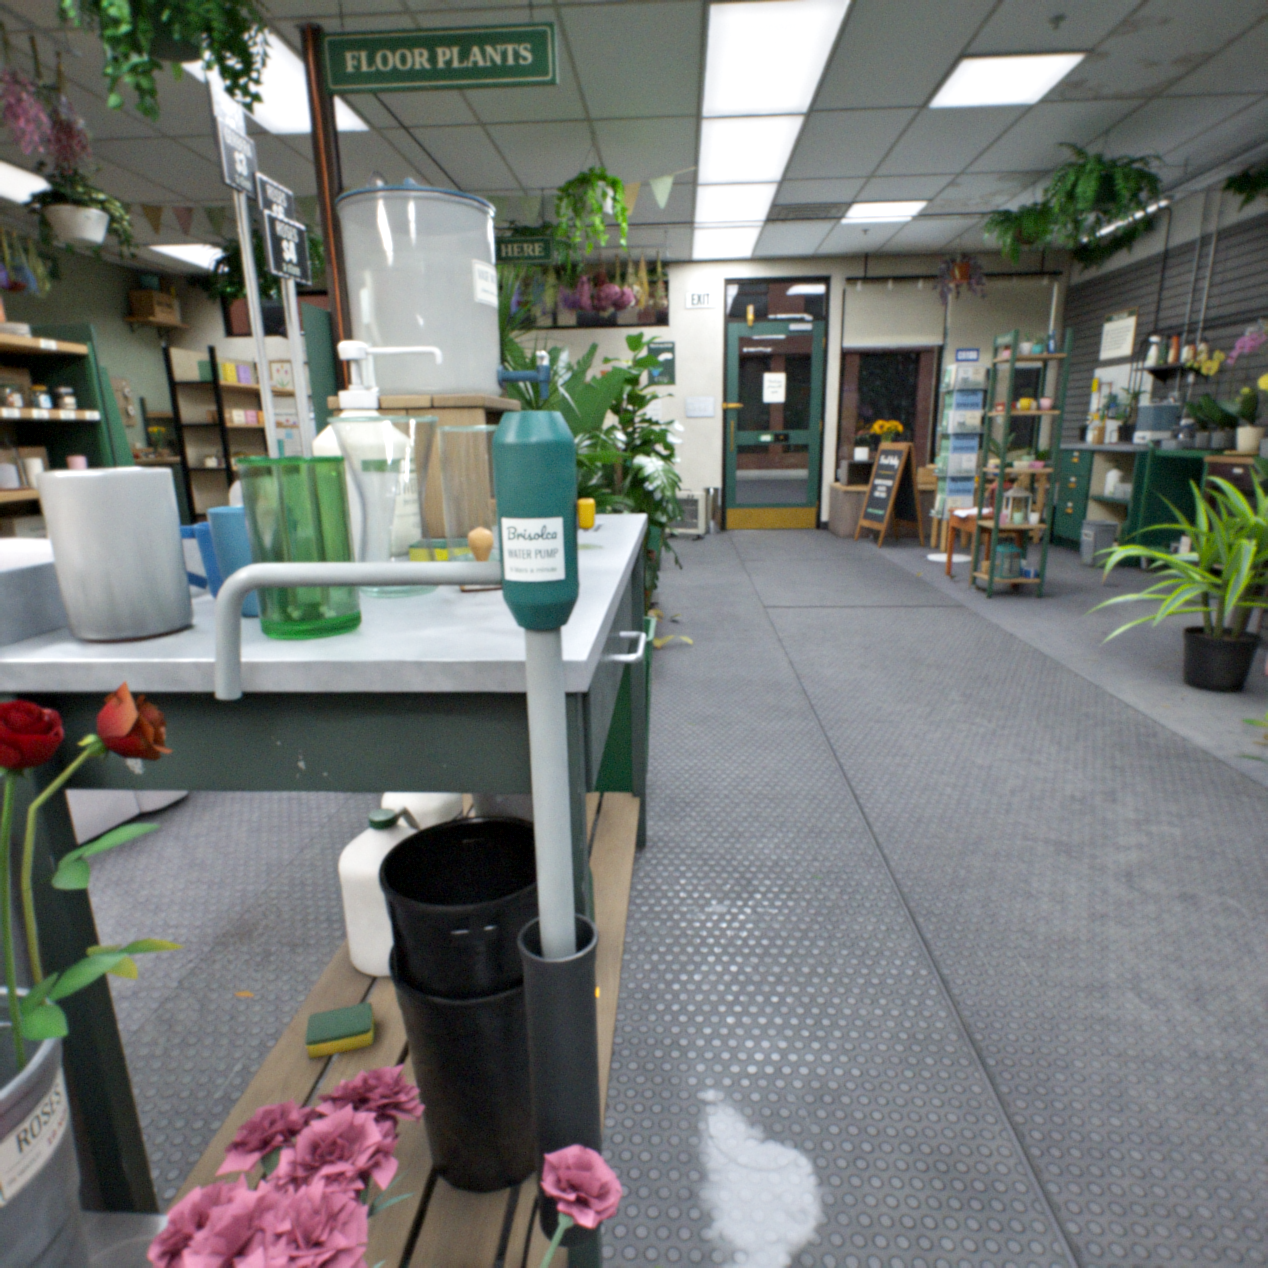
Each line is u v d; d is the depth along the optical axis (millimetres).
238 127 707
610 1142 1205
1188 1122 1216
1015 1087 1286
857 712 3011
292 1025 1262
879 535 7910
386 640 748
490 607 885
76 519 714
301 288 8205
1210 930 1676
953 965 1581
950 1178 1137
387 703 745
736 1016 1460
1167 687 3251
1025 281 7891
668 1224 1078
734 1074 1328
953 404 6160
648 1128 1228
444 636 759
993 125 4590
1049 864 1940
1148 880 1865
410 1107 608
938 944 1646
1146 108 4383
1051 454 7931
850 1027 1428
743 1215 1089
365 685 692
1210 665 3161
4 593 752
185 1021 1472
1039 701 3097
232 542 823
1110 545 5982
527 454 558
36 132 3040
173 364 5826
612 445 3686
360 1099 610
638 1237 1061
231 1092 1309
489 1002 877
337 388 3718
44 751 467
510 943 881
